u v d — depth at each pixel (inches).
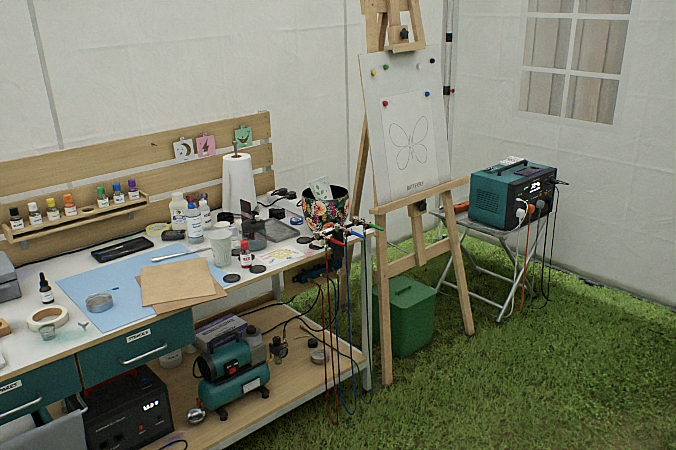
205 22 96.29
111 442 74.77
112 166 84.40
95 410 73.43
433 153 100.22
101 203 82.72
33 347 61.49
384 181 93.62
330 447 87.96
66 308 66.84
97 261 80.28
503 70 127.67
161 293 70.33
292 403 86.69
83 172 81.95
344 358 95.23
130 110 92.31
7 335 63.76
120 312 67.37
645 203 112.47
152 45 91.68
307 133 116.79
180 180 92.11
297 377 91.03
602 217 119.75
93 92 87.87
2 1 77.15
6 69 79.65
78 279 75.28
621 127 111.82
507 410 94.00
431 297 106.88
